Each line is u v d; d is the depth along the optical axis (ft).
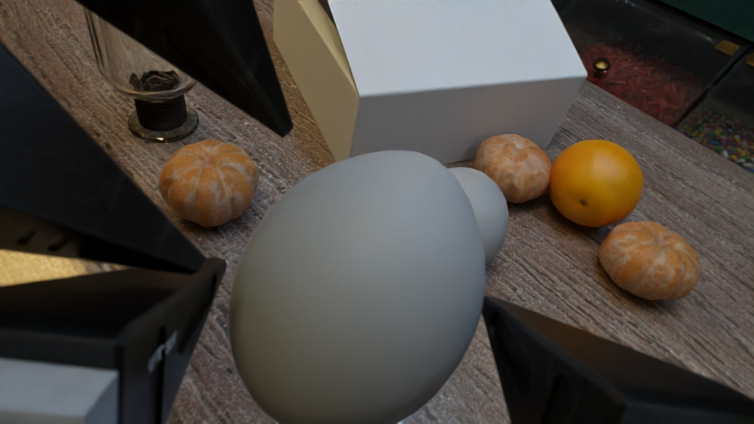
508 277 1.020
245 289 0.342
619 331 0.968
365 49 1.022
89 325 0.198
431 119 1.109
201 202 0.891
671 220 1.253
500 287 0.997
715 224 1.273
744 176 1.468
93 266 0.872
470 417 0.791
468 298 0.337
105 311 0.217
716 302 1.071
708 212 1.305
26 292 0.227
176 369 0.281
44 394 0.175
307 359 0.309
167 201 0.938
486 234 0.866
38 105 0.221
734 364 0.958
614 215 1.058
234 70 0.357
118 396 0.200
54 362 0.191
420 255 0.313
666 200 1.312
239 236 0.977
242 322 0.341
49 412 0.168
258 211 1.034
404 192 0.332
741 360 0.968
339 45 1.111
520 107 1.208
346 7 1.053
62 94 1.200
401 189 0.333
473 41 1.135
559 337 0.303
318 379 0.312
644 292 0.974
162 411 0.265
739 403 0.230
